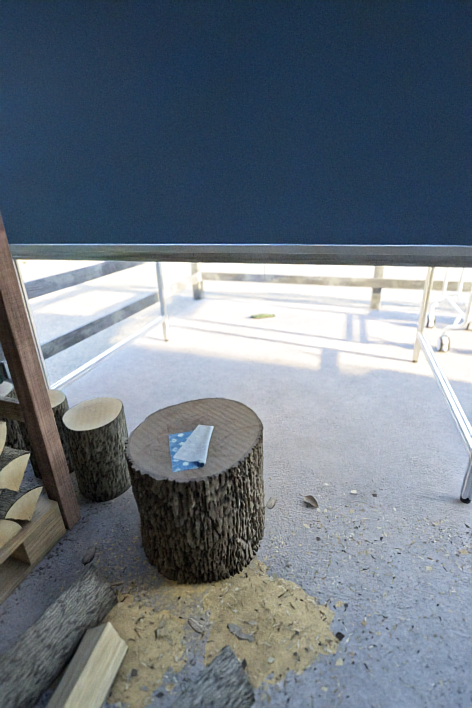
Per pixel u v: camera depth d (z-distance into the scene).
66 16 1.060
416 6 0.837
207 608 1.002
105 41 1.056
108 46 1.059
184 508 0.936
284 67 0.956
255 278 3.792
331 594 1.027
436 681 0.832
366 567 1.098
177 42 1.005
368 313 3.432
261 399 2.035
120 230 1.274
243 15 0.938
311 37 0.916
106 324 2.568
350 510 1.292
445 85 0.877
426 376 2.225
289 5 0.904
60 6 1.054
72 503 1.253
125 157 1.170
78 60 1.098
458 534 1.192
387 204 1.009
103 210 1.264
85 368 1.983
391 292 4.162
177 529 0.979
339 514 1.285
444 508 1.293
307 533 1.217
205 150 1.092
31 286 1.952
